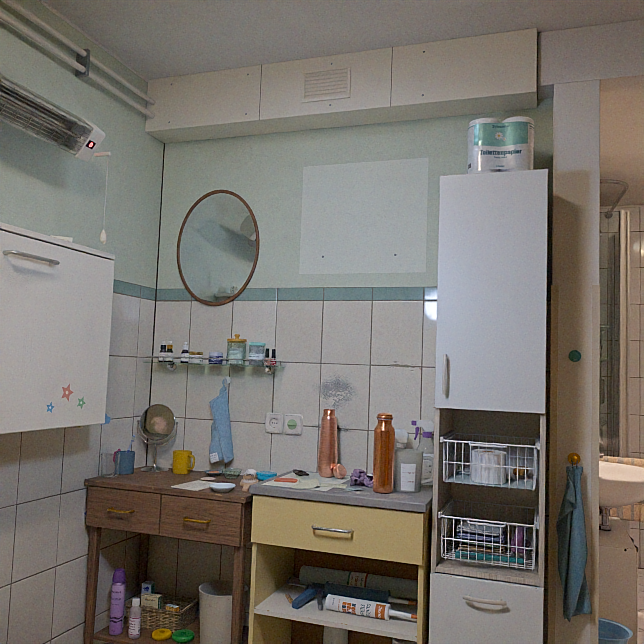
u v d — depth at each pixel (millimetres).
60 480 2292
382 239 2516
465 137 2443
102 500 2374
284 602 2238
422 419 2407
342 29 2301
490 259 2035
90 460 2442
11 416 1837
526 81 2237
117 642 2370
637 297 4403
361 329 2515
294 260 2633
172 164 2867
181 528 2257
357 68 2450
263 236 2689
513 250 2014
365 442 2472
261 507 2175
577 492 2055
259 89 2582
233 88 2622
